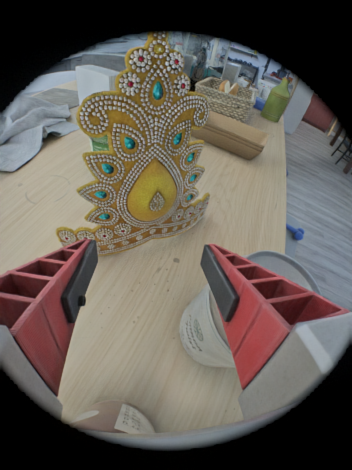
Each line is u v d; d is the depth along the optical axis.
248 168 0.391
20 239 0.215
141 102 0.115
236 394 0.156
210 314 0.099
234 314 0.055
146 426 0.096
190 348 0.147
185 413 0.142
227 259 0.065
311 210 1.891
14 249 0.206
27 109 0.390
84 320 0.176
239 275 0.054
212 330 0.099
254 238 0.273
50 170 0.297
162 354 0.169
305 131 3.719
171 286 0.211
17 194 0.257
